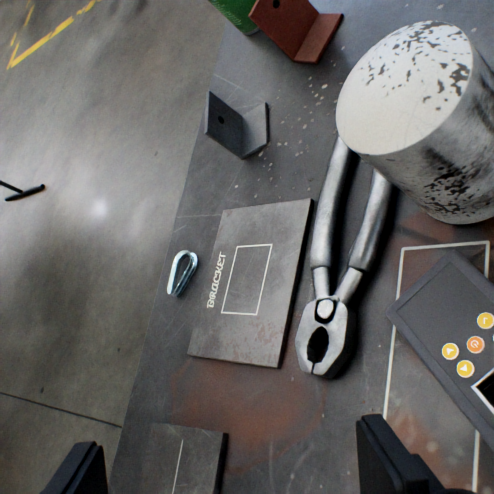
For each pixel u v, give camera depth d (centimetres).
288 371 44.1
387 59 30.8
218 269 54.0
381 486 12.6
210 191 61.0
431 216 39.7
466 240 37.7
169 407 52.4
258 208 53.3
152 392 55.0
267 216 51.9
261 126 58.0
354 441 37.9
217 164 62.0
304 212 48.7
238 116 60.6
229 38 70.7
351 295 41.3
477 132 30.2
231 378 48.2
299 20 57.1
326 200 45.9
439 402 34.8
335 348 39.8
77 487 12.5
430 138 29.2
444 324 33.8
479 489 31.4
